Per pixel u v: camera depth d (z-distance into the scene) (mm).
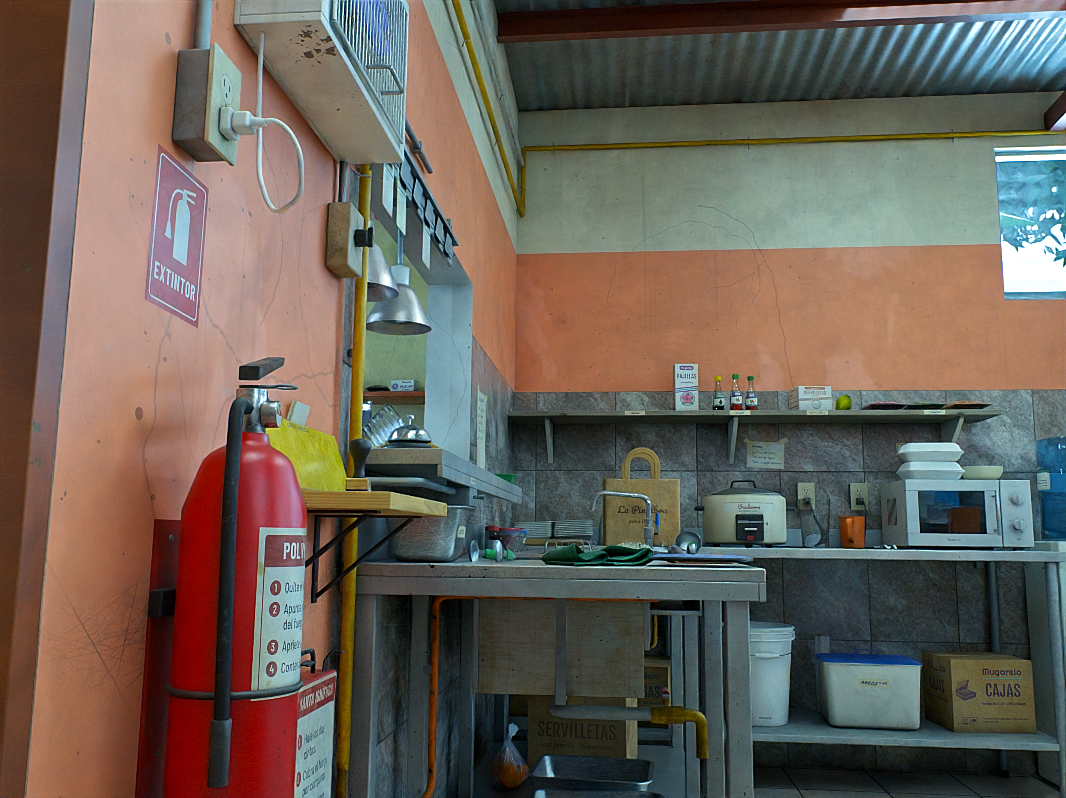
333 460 1482
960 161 4117
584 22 3620
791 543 3931
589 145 4275
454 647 2660
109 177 875
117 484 887
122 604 895
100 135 860
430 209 2254
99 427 857
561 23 3630
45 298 777
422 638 1971
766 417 3837
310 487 1318
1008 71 3993
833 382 4032
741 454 4027
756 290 4127
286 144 1339
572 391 4146
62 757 798
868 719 3395
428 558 1615
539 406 4152
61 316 799
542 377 4170
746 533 3491
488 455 3352
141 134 934
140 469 929
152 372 954
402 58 1545
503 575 1532
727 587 1492
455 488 1908
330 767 1365
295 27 1160
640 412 3824
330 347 1538
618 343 4156
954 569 3866
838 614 3887
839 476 3970
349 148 1519
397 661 1987
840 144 4185
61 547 798
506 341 3889
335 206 1523
